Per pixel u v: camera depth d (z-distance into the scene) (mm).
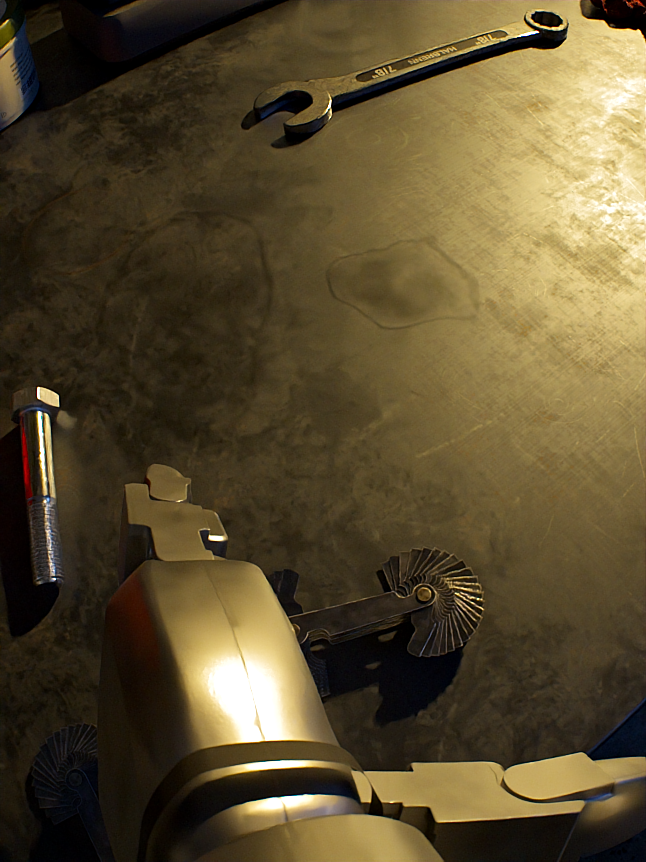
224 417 383
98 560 350
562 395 376
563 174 454
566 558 335
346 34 544
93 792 281
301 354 398
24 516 363
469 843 142
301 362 396
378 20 552
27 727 311
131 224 454
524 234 430
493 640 320
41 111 526
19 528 360
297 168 468
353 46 534
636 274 412
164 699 134
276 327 408
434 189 452
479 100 494
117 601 169
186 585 163
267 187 461
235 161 475
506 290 411
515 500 351
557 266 417
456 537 344
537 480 355
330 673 318
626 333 392
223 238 442
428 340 397
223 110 504
